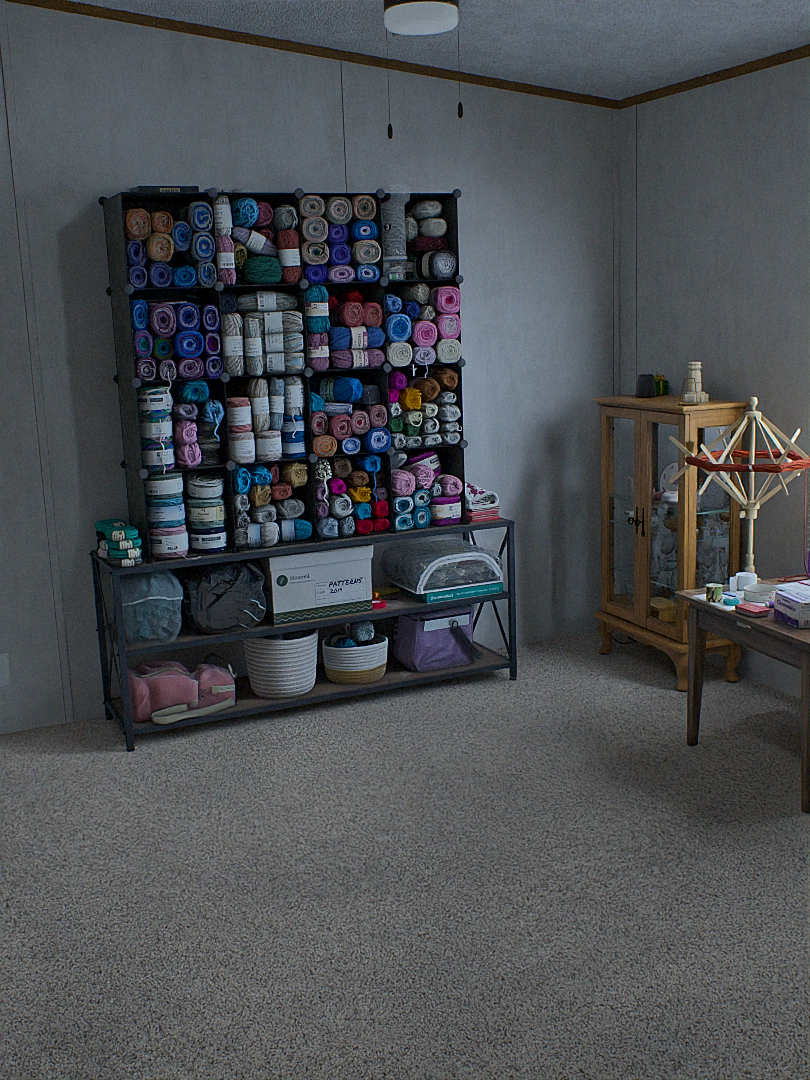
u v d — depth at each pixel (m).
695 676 3.892
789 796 3.546
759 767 3.758
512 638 4.675
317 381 4.444
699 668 3.890
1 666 4.280
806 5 3.572
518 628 5.181
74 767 3.980
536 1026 2.463
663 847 3.250
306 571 4.297
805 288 4.122
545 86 4.789
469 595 4.588
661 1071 2.313
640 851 3.222
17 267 4.088
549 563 5.193
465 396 4.888
